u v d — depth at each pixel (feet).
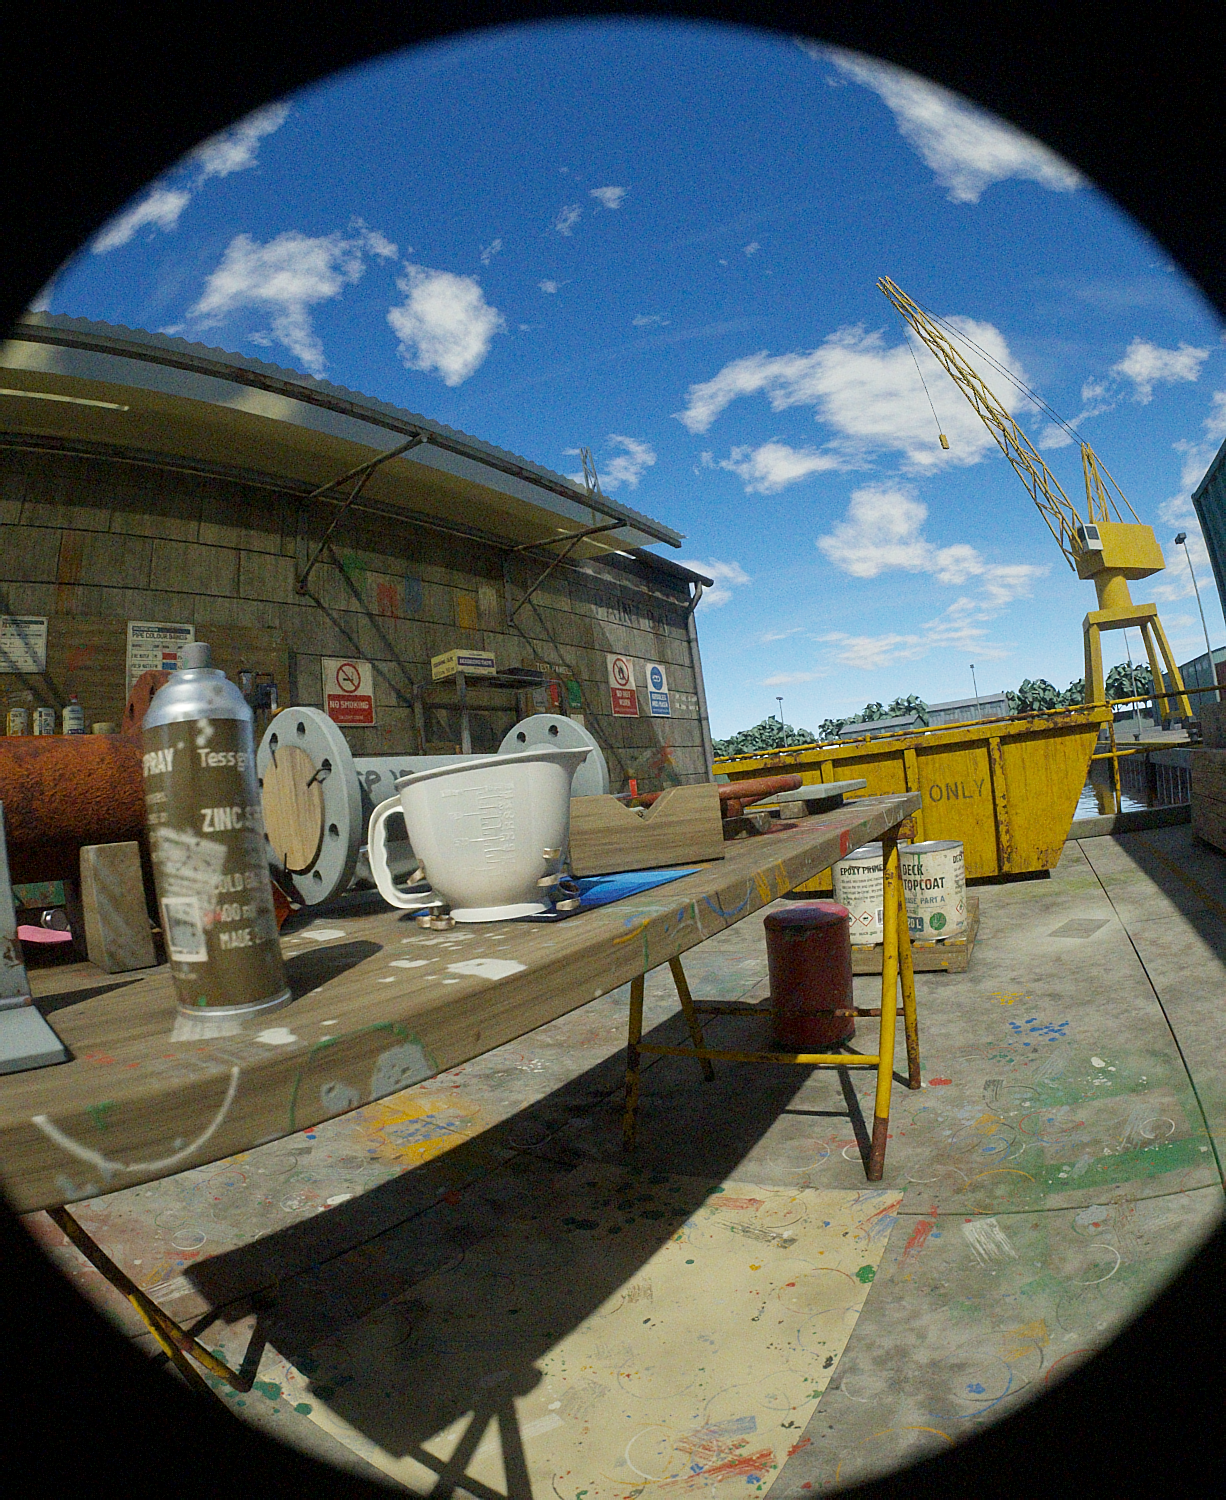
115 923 1.207
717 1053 4.644
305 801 1.908
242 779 0.963
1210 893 7.355
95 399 5.093
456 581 12.275
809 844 2.575
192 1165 0.598
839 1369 2.032
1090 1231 2.342
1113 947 6.795
